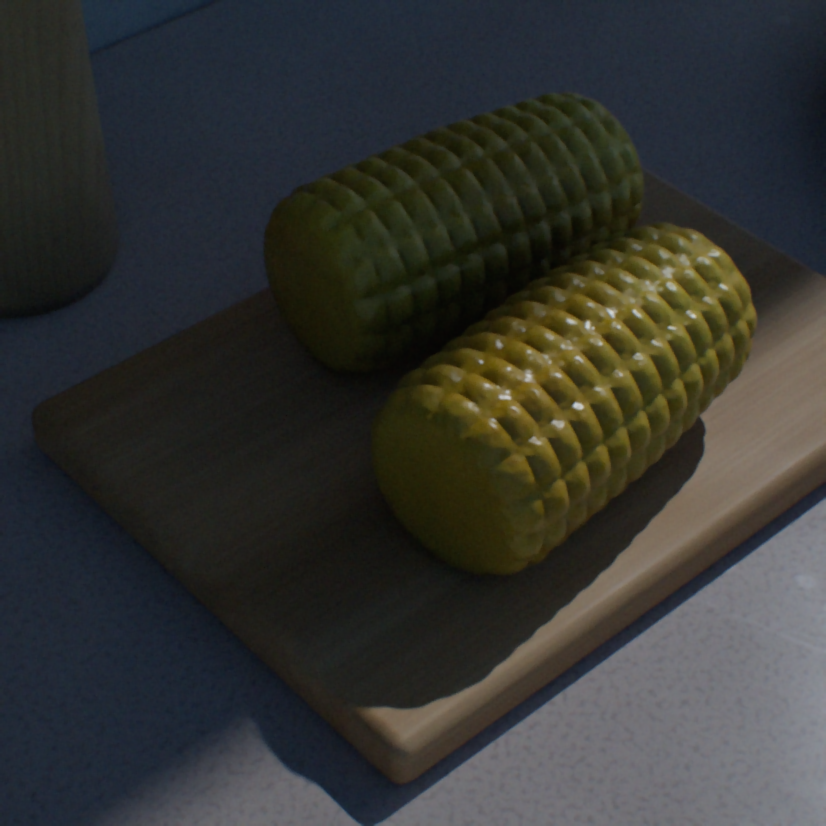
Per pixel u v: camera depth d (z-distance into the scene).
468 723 0.364
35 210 0.449
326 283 0.411
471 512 0.367
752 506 0.408
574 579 0.388
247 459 0.413
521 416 0.359
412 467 0.374
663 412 0.382
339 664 0.368
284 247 0.421
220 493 0.404
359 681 0.365
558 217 0.430
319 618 0.377
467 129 0.434
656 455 0.389
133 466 0.410
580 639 0.380
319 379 0.434
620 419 0.373
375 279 0.404
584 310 0.380
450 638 0.374
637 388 0.376
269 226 0.424
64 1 0.426
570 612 0.381
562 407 0.366
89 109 0.450
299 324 0.431
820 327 0.454
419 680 0.366
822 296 0.464
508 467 0.356
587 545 0.395
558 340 0.373
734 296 0.400
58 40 0.428
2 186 0.441
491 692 0.366
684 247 0.402
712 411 0.429
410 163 0.419
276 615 0.378
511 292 0.431
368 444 0.418
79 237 0.463
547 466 0.359
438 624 0.377
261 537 0.394
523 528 0.361
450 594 0.384
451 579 0.387
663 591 0.396
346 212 0.408
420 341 0.420
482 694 0.365
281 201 0.421
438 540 0.381
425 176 0.417
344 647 0.372
